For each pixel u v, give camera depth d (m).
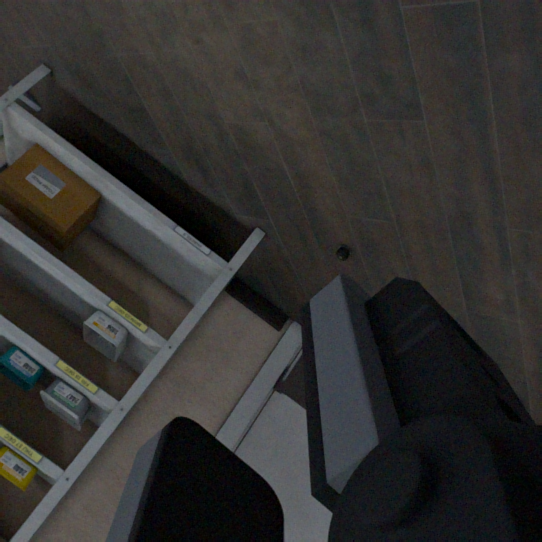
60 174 1.961
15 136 2.016
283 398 2.266
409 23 1.184
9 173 1.901
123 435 2.043
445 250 1.613
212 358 2.234
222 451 0.087
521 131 1.228
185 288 2.194
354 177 1.592
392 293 0.069
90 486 1.957
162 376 2.154
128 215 2.001
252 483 0.087
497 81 1.176
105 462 1.996
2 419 1.945
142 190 2.257
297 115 1.535
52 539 1.871
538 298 1.559
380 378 0.056
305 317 0.073
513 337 1.731
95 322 1.790
